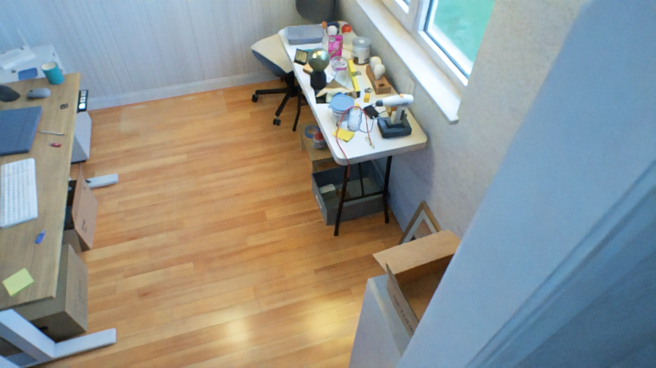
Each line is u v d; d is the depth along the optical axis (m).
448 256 1.200
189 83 3.305
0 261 1.507
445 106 1.742
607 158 0.290
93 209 2.524
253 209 2.604
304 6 2.907
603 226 0.312
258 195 2.679
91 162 2.854
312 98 2.122
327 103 2.092
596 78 0.285
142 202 2.631
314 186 2.589
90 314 2.145
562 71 0.311
